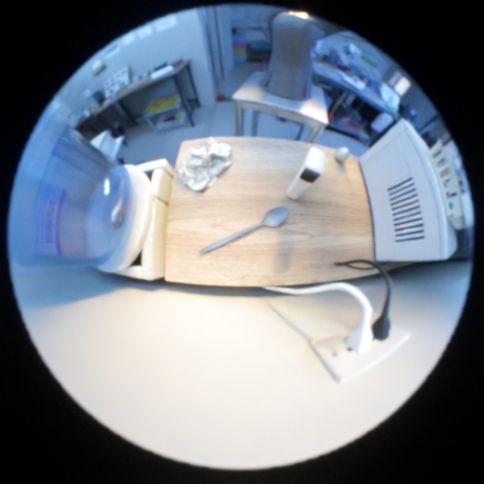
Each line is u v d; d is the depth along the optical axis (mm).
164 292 318
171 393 52
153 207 292
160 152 1307
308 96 357
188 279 312
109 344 78
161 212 324
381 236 274
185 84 984
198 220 326
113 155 458
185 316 203
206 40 395
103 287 241
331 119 1098
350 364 64
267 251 316
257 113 735
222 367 95
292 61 201
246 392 64
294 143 348
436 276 122
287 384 69
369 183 305
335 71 581
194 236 322
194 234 323
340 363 71
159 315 189
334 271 307
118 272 276
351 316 165
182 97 875
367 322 70
